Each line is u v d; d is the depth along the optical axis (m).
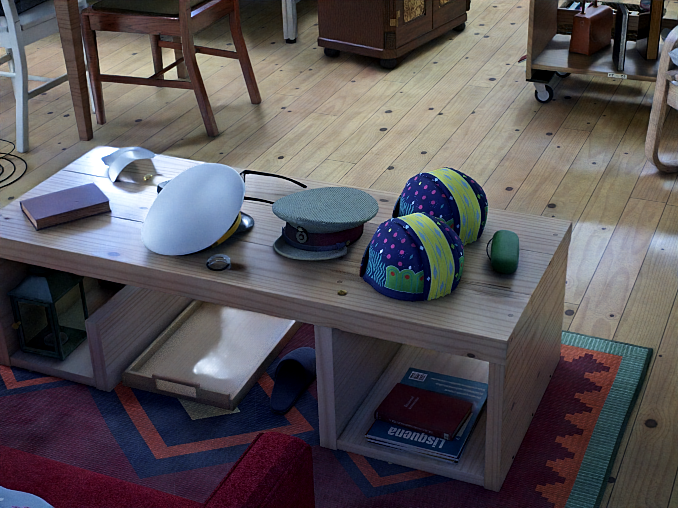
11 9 3.875
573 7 4.741
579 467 2.433
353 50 4.797
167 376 2.686
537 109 4.300
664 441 2.512
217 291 2.426
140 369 2.797
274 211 2.496
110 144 4.123
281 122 4.262
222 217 2.494
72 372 2.760
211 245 2.514
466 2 5.129
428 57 4.876
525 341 2.355
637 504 2.333
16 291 2.750
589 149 3.951
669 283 3.121
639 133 4.064
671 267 3.200
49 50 5.121
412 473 2.432
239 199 2.508
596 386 2.694
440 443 2.434
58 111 4.436
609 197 3.609
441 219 2.469
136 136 4.183
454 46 4.997
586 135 4.063
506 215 2.646
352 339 2.480
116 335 2.716
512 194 3.650
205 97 4.101
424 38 4.880
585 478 2.401
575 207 3.554
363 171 3.845
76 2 3.931
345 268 2.445
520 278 2.384
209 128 4.140
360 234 2.556
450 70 4.720
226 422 2.612
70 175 2.925
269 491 1.518
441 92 4.493
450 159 3.911
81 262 2.556
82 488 1.794
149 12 4.029
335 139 4.100
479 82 4.582
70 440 2.570
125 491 1.787
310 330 2.952
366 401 2.618
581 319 2.971
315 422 2.602
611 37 4.584
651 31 4.202
